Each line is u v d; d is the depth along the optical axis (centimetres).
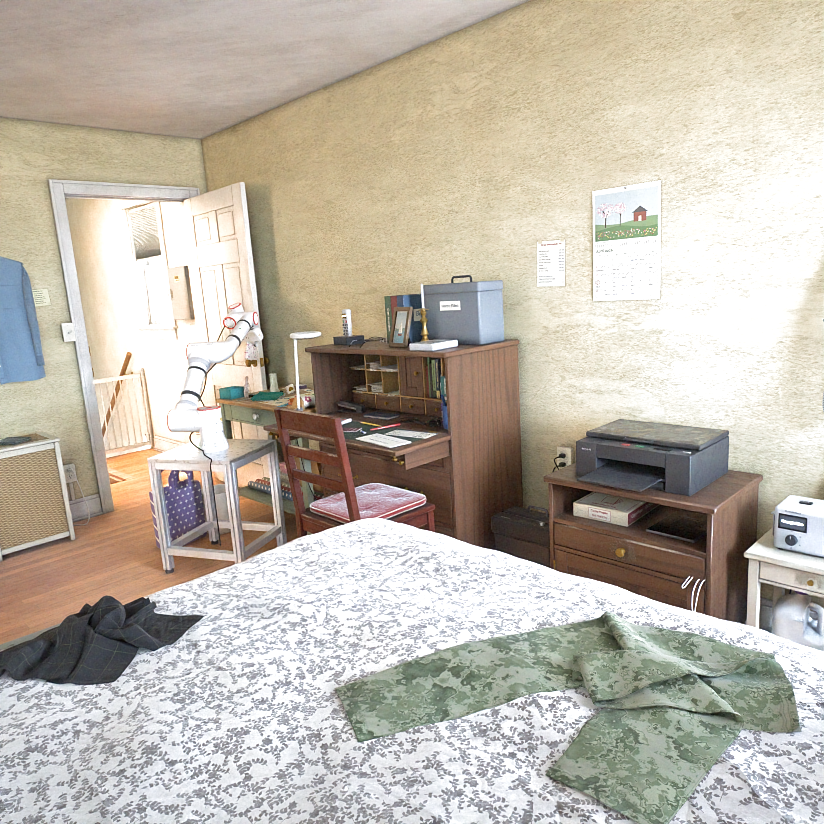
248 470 455.1
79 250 659.7
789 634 209.6
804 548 203.1
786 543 205.3
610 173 253.9
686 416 250.0
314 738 82.5
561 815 68.1
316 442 427.0
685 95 229.5
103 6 244.8
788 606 210.7
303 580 127.6
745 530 226.8
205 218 436.5
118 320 621.7
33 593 320.0
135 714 89.6
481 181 297.4
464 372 271.0
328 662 99.5
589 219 263.5
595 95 252.5
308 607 115.3
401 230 338.4
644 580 224.9
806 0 200.1
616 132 249.3
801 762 73.0
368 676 94.7
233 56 304.7
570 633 102.2
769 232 218.7
